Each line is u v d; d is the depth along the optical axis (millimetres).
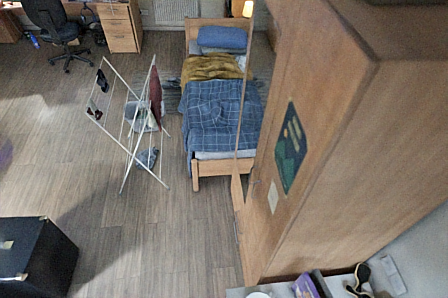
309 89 739
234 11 3810
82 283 2071
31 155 2810
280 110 994
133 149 2952
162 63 4052
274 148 1097
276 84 1024
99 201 2524
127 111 3073
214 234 2391
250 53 1413
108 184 2648
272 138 1117
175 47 4370
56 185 2603
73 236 2298
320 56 666
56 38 3352
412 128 642
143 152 2842
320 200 872
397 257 1301
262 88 1214
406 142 683
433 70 512
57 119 3166
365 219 1047
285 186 985
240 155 1911
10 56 3912
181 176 2765
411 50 515
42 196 2518
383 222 1096
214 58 3135
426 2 671
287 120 925
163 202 2561
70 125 3119
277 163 1066
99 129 3108
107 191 2597
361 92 534
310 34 714
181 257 2245
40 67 3790
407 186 874
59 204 2478
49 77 3660
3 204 2442
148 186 2663
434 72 517
